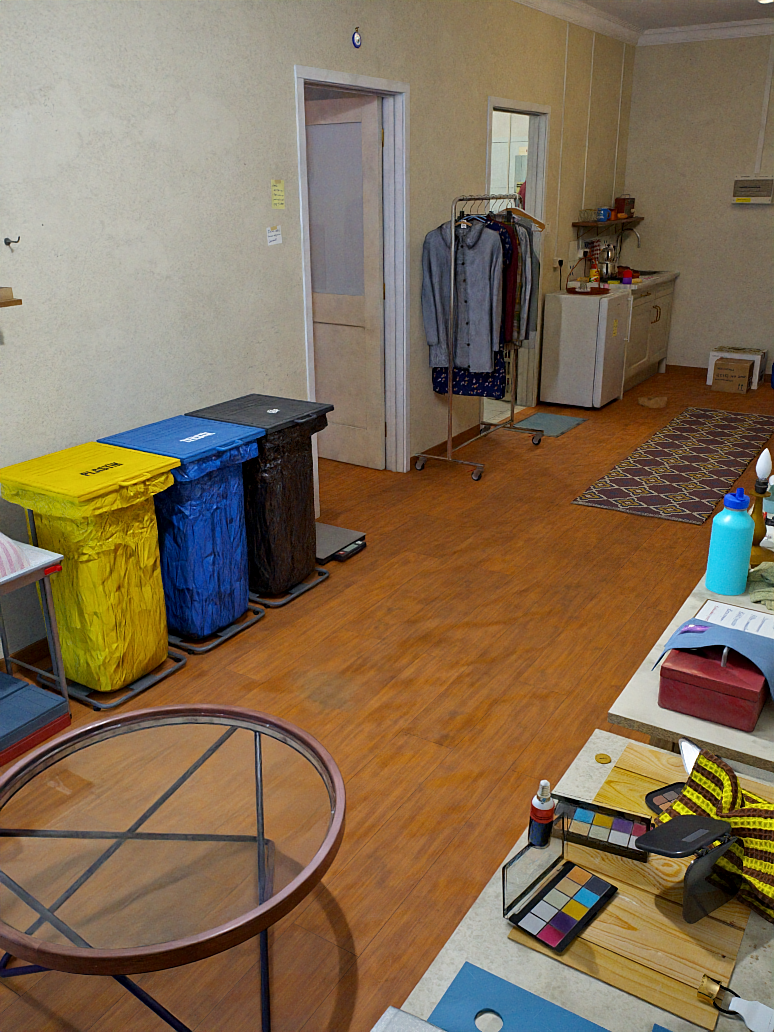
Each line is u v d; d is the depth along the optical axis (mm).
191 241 3595
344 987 1954
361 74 4348
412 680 3153
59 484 2757
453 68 5061
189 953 1556
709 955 1099
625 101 7483
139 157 3300
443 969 1087
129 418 3485
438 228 5016
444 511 4765
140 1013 1898
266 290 4038
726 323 7722
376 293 5075
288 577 3749
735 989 1056
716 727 1561
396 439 5360
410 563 4121
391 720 2921
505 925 1150
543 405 6987
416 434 5459
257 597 3799
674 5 6265
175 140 3431
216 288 3764
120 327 3367
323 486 5178
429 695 3060
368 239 5001
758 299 7527
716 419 6510
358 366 5324
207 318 3751
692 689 1575
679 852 1127
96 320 3266
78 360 3230
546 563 4105
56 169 3014
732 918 1153
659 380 7811
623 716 1597
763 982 1065
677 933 1131
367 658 3302
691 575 3964
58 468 2914
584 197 7060
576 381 6760
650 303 7337
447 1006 1033
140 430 3354
